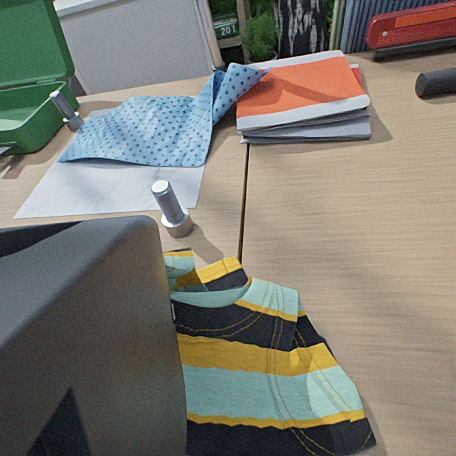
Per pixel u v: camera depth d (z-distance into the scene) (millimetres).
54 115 537
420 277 238
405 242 261
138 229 67
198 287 183
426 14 418
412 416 183
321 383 200
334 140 372
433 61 446
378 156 338
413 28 432
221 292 182
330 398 193
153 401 65
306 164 353
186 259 154
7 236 74
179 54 1629
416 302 226
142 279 65
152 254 75
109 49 1559
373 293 238
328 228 287
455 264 240
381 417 186
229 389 176
